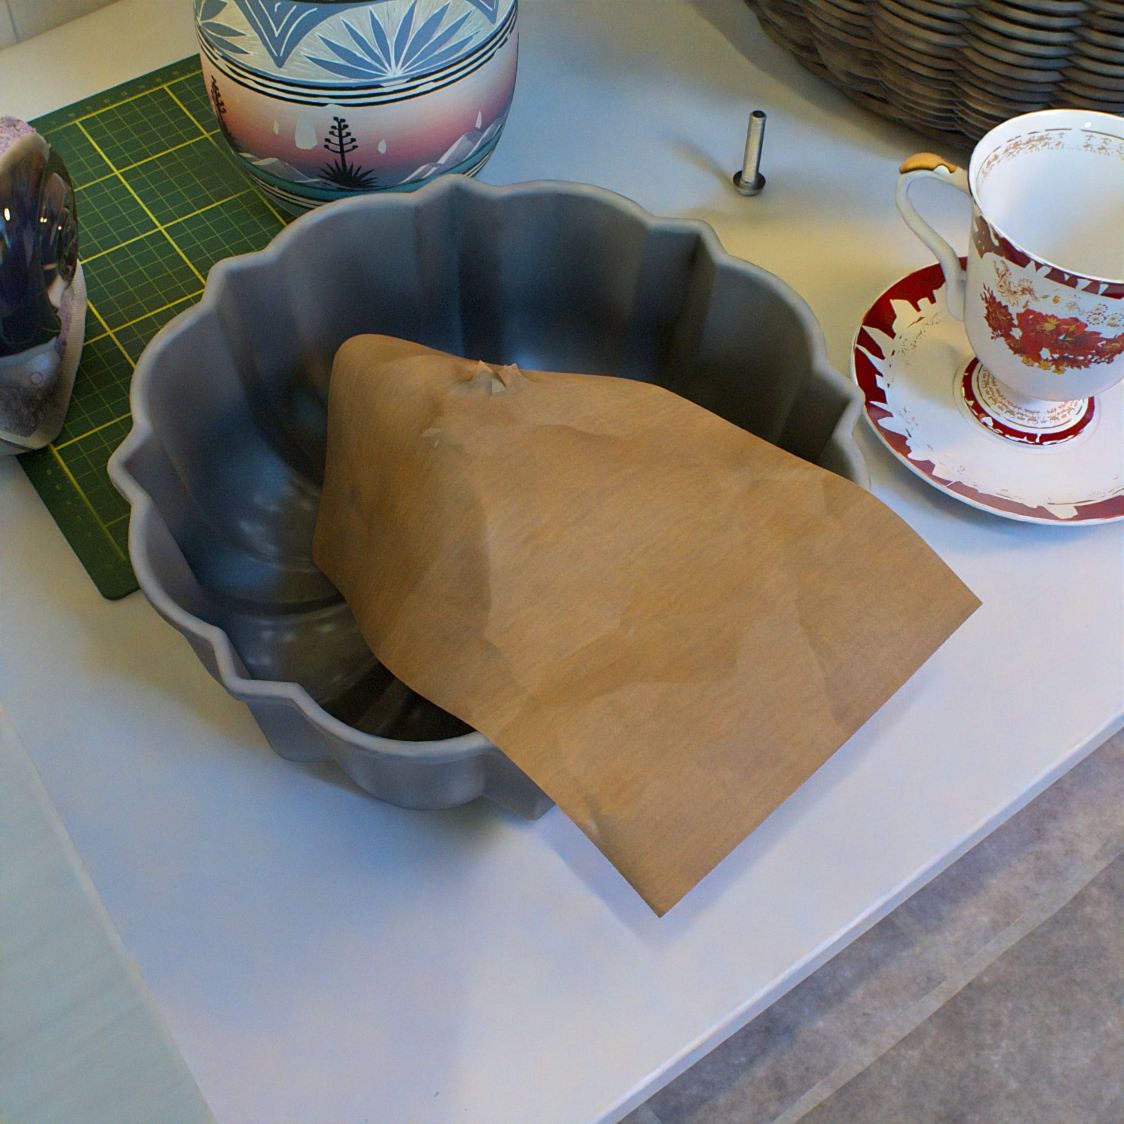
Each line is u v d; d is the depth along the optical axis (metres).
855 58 0.753
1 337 0.646
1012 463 0.671
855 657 0.515
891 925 1.078
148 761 0.596
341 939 0.556
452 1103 0.522
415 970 0.550
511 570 0.533
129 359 0.711
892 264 0.754
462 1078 0.527
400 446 0.571
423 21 0.650
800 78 0.837
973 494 0.651
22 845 0.121
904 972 1.058
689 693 0.501
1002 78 0.696
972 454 0.674
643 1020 0.539
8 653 0.624
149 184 0.781
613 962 0.552
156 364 0.581
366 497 0.591
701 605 0.522
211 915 0.561
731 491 0.554
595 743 0.491
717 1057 1.025
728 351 0.637
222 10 0.658
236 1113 0.520
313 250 0.629
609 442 0.563
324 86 0.662
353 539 0.598
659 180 0.788
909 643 0.523
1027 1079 1.015
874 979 1.055
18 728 0.604
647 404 0.582
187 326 0.591
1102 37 0.655
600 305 0.666
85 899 0.132
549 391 0.574
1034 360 0.624
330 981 0.547
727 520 0.545
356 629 0.620
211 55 0.685
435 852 0.576
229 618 0.604
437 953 0.553
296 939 0.556
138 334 0.720
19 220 0.629
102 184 0.781
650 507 0.548
